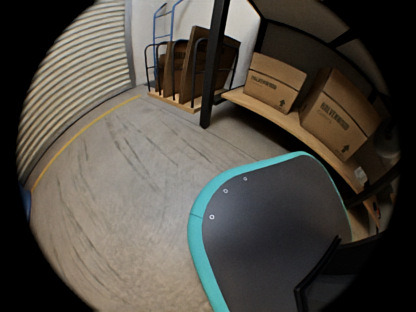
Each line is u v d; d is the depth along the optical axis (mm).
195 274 235
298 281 66
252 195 167
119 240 253
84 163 399
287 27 302
